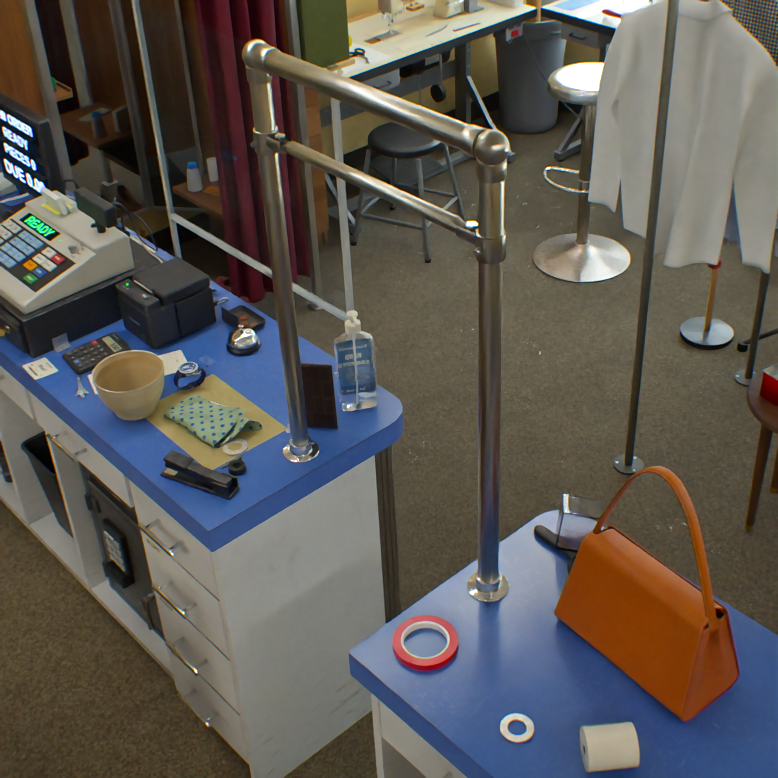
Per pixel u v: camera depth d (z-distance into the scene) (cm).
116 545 306.1
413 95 584.2
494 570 211.3
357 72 476.5
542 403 414.0
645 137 336.4
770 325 448.6
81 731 305.8
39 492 355.5
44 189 301.9
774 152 306.9
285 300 226.7
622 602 193.6
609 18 517.5
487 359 184.1
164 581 273.0
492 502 201.5
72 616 339.5
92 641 331.2
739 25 296.7
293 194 439.5
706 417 403.5
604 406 411.0
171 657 294.4
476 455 391.8
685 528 358.8
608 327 452.2
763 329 446.5
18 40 352.8
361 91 180.6
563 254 492.2
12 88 371.9
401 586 343.7
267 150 208.0
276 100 410.0
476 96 573.7
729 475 378.1
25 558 360.2
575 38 527.0
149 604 313.4
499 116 623.9
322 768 293.3
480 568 211.5
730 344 439.2
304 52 413.6
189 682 291.6
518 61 579.4
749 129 306.4
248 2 394.2
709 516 362.7
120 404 256.0
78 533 322.4
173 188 465.9
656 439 394.8
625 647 194.7
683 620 183.8
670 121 324.3
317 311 470.7
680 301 465.4
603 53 564.0
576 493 374.1
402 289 482.0
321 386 250.2
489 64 613.0
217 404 263.1
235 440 254.2
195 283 284.6
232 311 296.6
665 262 340.7
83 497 318.3
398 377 430.7
